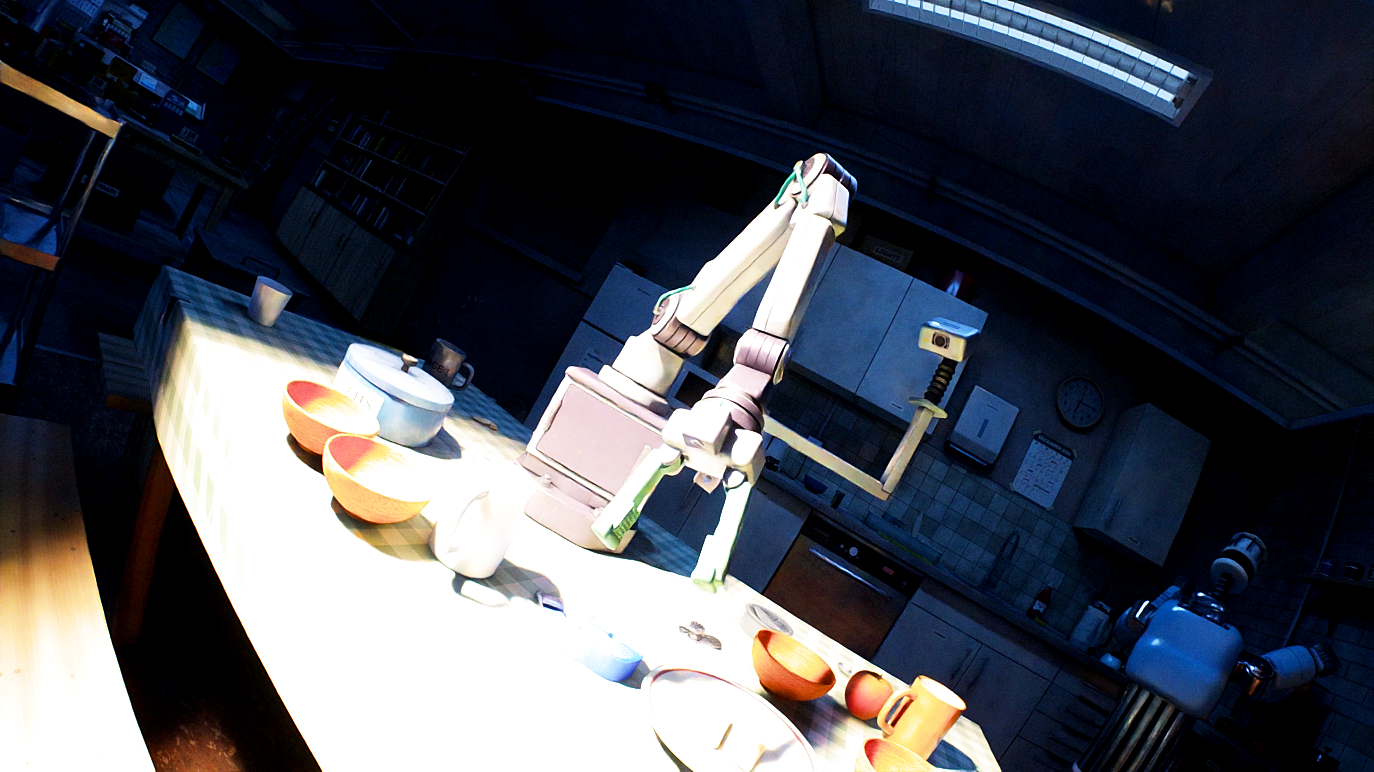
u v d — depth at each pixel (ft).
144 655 2.064
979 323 8.184
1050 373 8.585
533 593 1.693
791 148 11.192
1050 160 8.438
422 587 1.322
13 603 0.888
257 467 1.254
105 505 2.681
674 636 1.988
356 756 0.895
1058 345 8.627
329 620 1.007
